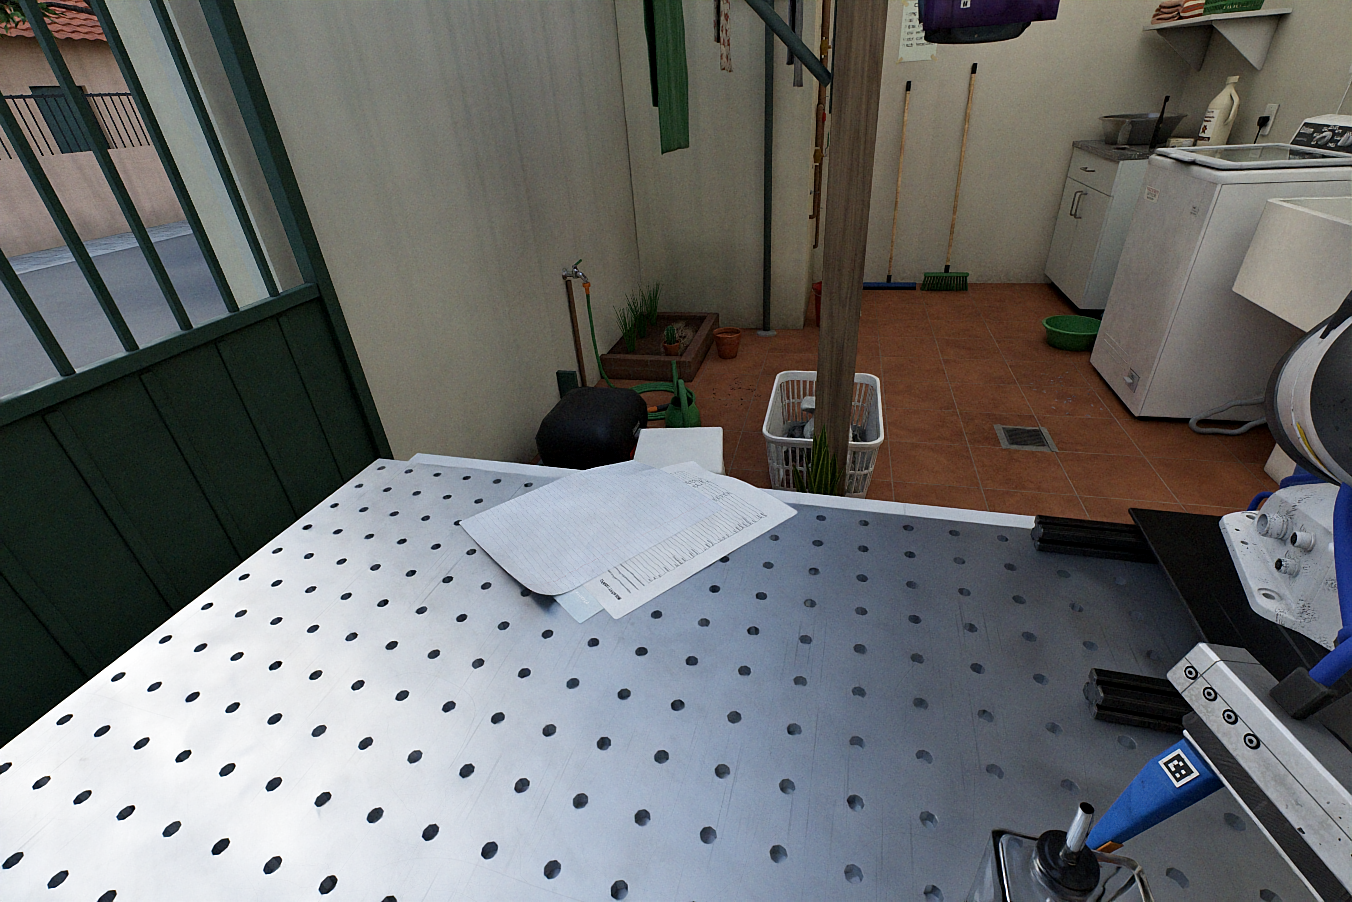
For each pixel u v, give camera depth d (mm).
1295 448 312
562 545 743
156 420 1047
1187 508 1971
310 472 1368
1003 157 3789
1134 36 3355
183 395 1088
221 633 658
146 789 507
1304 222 1717
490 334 2165
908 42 3618
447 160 1865
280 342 1272
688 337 3394
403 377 1741
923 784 466
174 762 527
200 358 1113
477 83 1986
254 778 509
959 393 2784
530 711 546
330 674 599
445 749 520
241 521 1214
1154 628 577
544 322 2558
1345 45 2304
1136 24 3328
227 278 1365
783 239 3412
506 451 2329
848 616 616
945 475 2228
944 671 552
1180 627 575
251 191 1257
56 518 920
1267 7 2760
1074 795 451
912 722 511
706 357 3371
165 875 447
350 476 1478
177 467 1087
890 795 460
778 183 3273
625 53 3144
